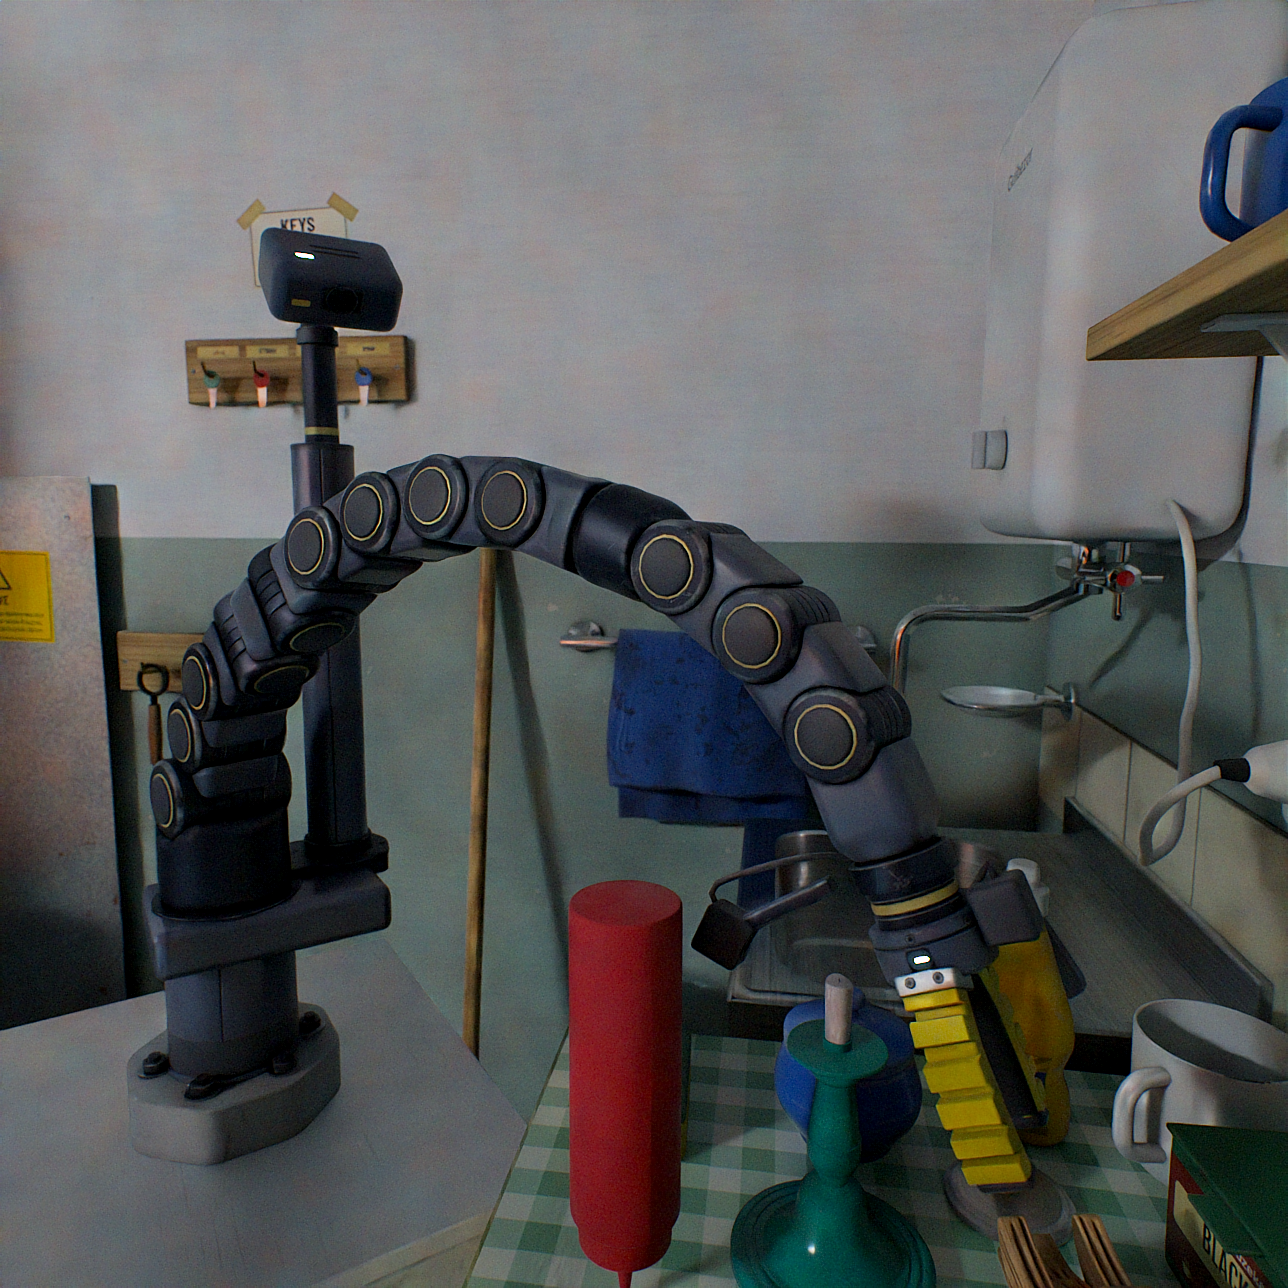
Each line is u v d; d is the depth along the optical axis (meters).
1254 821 0.676
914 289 1.179
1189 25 0.657
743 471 1.243
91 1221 0.661
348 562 0.575
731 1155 0.558
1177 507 0.686
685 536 0.437
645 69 1.194
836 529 1.234
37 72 1.321
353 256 0.732
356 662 0.822
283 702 0.713
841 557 1.238
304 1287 0.603
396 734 1.374
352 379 1.294
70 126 1.325
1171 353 0.540
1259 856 0.668
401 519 0.549
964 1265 0.480
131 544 1.400
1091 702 1.040
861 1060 0.450
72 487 1.369
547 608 1.312
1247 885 0.684
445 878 1.394
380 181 1.266
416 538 0.544
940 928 0.385
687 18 1.178
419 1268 0.644
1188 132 0.664
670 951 0.413
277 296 0.703
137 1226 0.655
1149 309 0.470
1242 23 0.651
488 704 1.282
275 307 0.709
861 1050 0.459
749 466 1.241
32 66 1.321
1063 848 1.039
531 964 1.390
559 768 1.341
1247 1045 0.572
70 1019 0.918
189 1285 0.606
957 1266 0.479
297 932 0.743
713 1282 0.467
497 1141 0.738
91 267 1.349
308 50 1.258
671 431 1.251
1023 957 0.564
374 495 0.553
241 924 0.721
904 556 1.225
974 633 1.225
